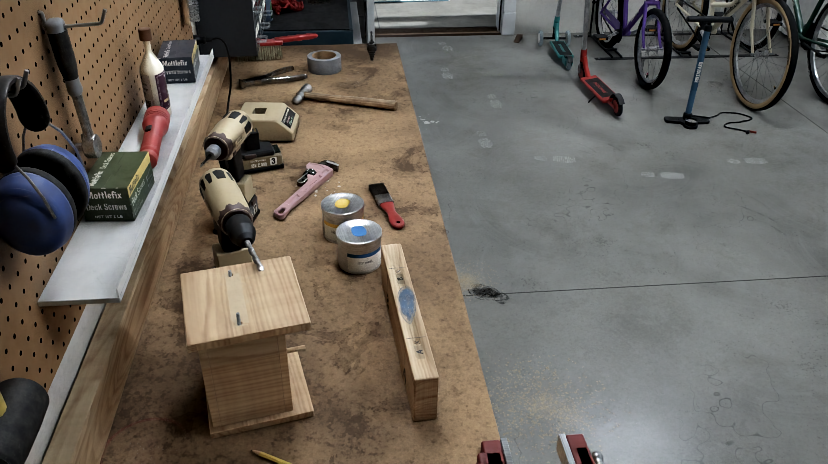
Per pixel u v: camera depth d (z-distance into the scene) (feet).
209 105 6.631
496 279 9.603
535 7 18.254
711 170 12.311
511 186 11.752
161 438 3.512
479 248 10.219
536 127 13.706
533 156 12.675
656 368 8.205
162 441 3.496
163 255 4.720
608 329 8.769
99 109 3.748
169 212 4.934
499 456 2.832
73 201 2.616
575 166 12.374
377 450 3.467
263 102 6.491
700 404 7.744
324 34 8.669
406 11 20.152
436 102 14.675
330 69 7.666
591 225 10.773
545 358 8.323
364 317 4.305
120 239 3.277
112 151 3.931
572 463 2.803
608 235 10.546
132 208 3.379
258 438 3.520
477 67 16.429
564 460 2.860
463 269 9.786
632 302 9.221
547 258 10.030
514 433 7.376
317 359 3.995
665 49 14.334
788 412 7.661
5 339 2.612
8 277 2.657
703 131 13.648
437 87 15.367
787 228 10.768
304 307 3.370
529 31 18.573
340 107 6.961
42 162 2.638
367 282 4.599
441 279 4.635
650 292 9.403
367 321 4.274
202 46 6.895
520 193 11.561
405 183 5.702
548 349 8.453
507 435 7.353
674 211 11.146
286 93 7.244
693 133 13.566
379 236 4.603
